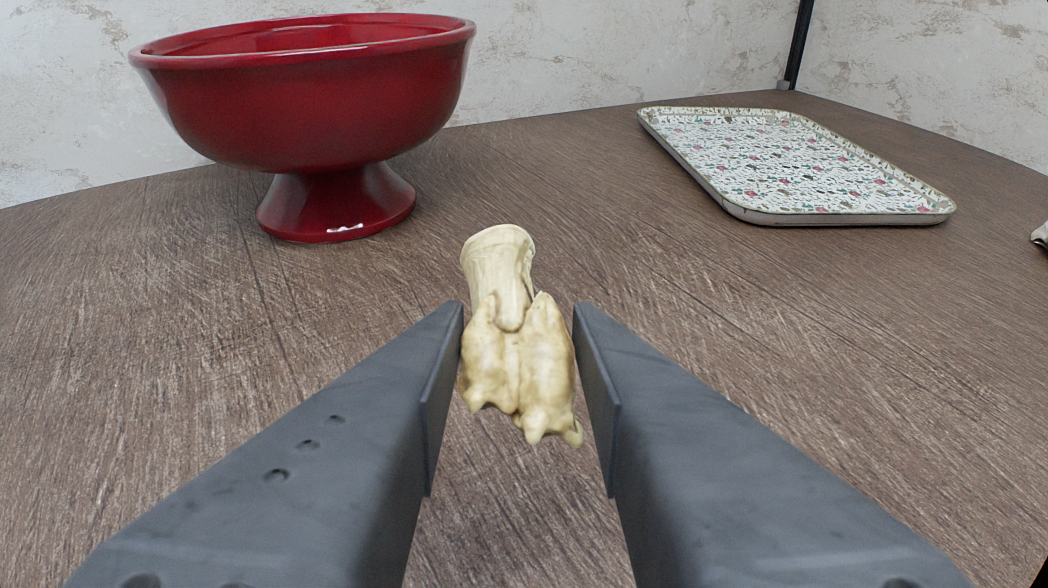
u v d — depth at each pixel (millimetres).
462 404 281
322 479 66
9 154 490
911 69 801
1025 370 299
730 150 654
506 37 706
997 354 314
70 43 475
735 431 79
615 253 425
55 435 250
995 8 648
